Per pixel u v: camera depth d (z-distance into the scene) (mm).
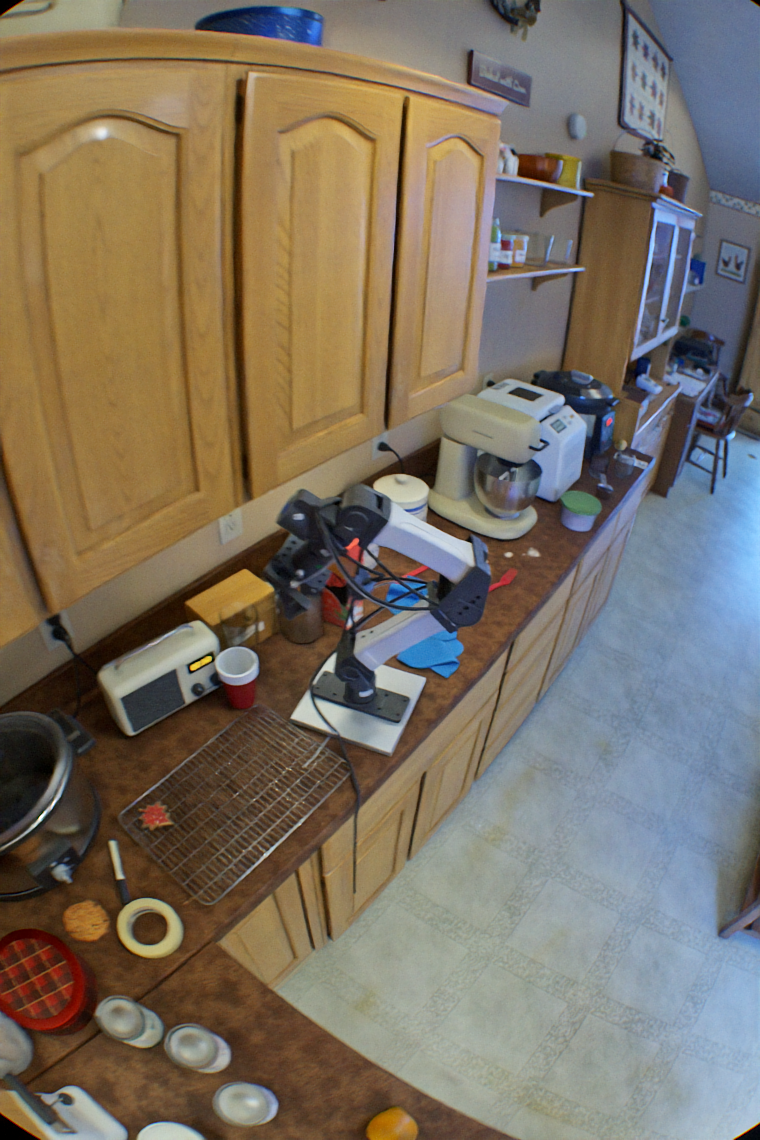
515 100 1516
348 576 940
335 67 676
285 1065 641
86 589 762
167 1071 599
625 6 1786
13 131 391
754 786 2055
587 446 2206
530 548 1743
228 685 1160
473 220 1141
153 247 621
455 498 1860
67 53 382
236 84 586
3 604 651
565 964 1529
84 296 579
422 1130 556
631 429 2418
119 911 822
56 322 566
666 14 2006
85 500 708
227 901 873
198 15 682
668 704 2443
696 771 2142
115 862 886
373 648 1123
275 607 1370
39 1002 594
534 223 2001
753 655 2698
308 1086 614
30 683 1085
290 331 883
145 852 927
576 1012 1383
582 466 2200
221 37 502
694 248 4635
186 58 503
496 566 1664
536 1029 1346
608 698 2475
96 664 1205
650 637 2796
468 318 1295
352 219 867
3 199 431
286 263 813
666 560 3338
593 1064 1220
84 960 730
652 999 1384
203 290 715
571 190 1723
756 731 2295
